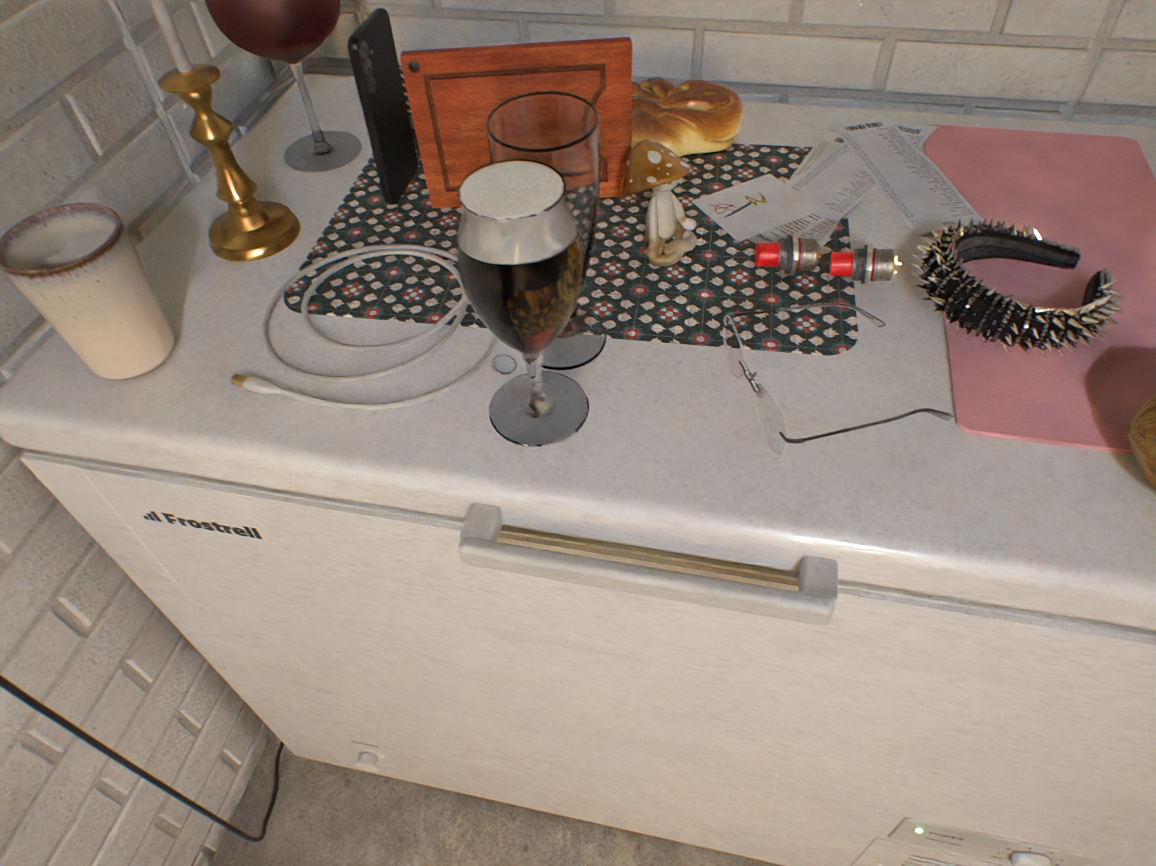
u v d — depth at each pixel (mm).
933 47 938
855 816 922
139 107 852
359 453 594
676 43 998
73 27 758
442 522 628
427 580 701
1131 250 709
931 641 597
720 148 843
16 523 771
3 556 767
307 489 619
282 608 821
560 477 571
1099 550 514
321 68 1131
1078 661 575
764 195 791
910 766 780
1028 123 867
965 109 987
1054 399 596
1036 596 520
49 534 812
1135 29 880
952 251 635
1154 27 875
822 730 761
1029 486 549
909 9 913
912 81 971
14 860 825
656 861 1169
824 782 862
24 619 796
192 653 1072
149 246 782
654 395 621
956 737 710
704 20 974
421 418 615
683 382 629
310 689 1001
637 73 1037
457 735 1013
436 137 747
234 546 734
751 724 787
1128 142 826
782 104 917
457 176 775
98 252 571
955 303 619
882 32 942
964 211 757
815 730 764
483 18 1031
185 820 1116
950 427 587
